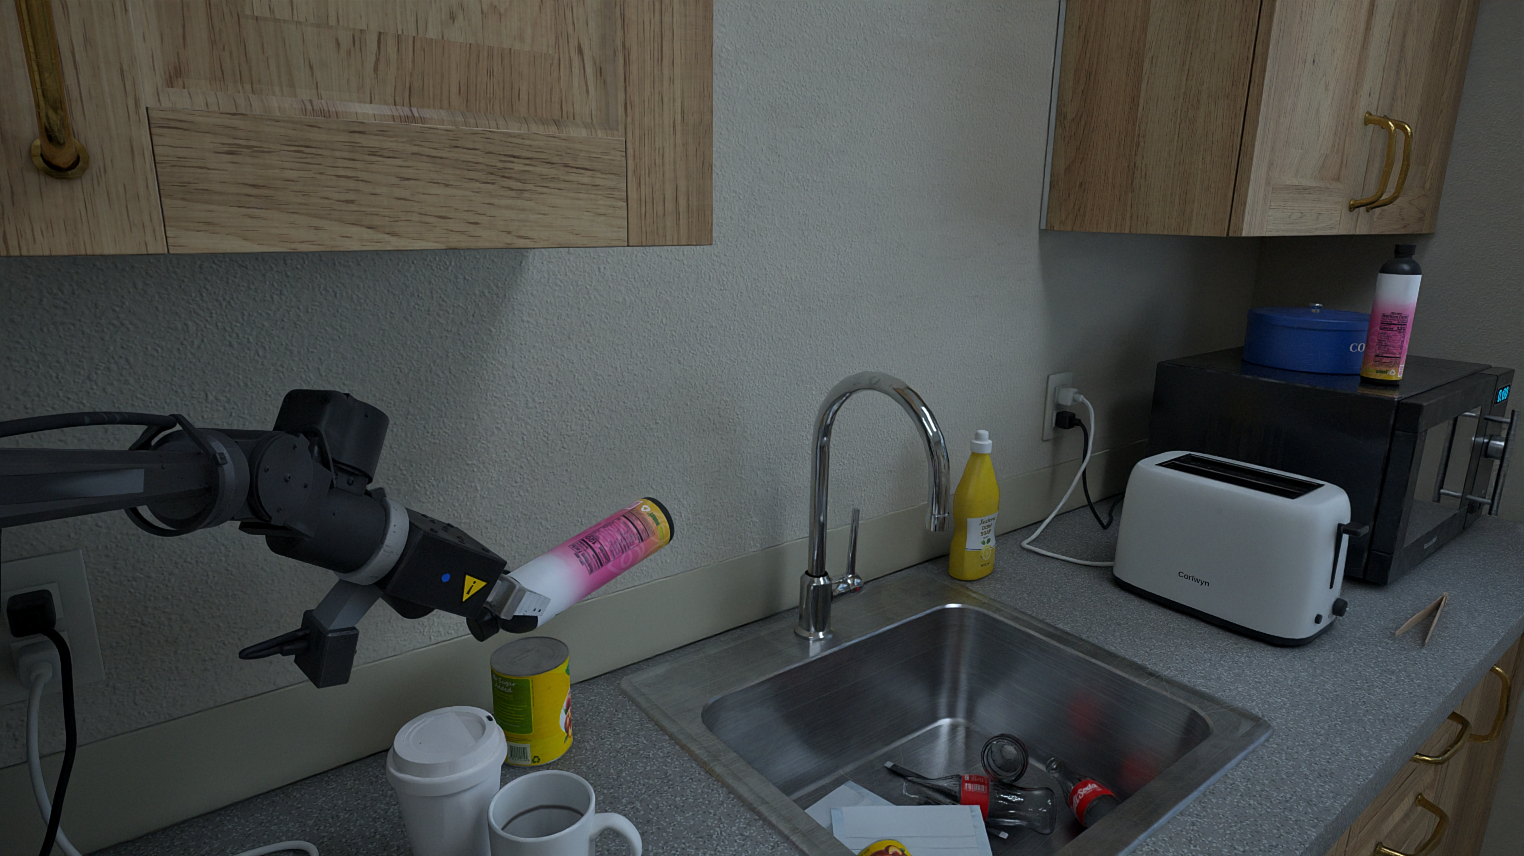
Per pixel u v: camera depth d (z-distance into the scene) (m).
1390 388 1.280
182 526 0.467
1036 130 1.310
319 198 0.457
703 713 0.934
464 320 0.829
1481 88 1.538
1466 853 1.614
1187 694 0.983
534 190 0.528
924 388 1.269
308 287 0.740
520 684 0.817
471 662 0.899
